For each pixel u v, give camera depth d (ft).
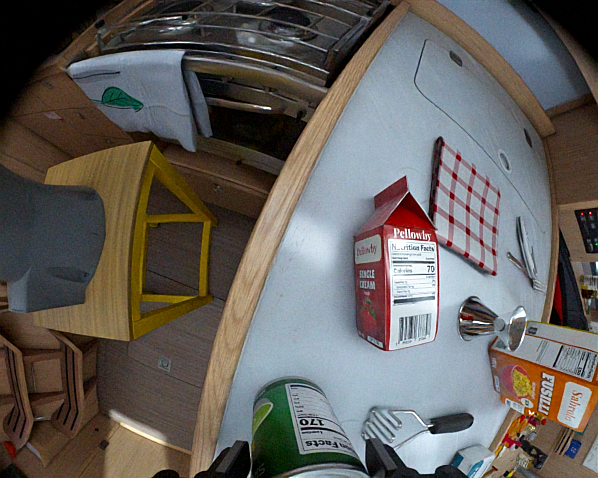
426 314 0.494
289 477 0.255
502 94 0.834
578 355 0.420
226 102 0.812
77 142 1.110
